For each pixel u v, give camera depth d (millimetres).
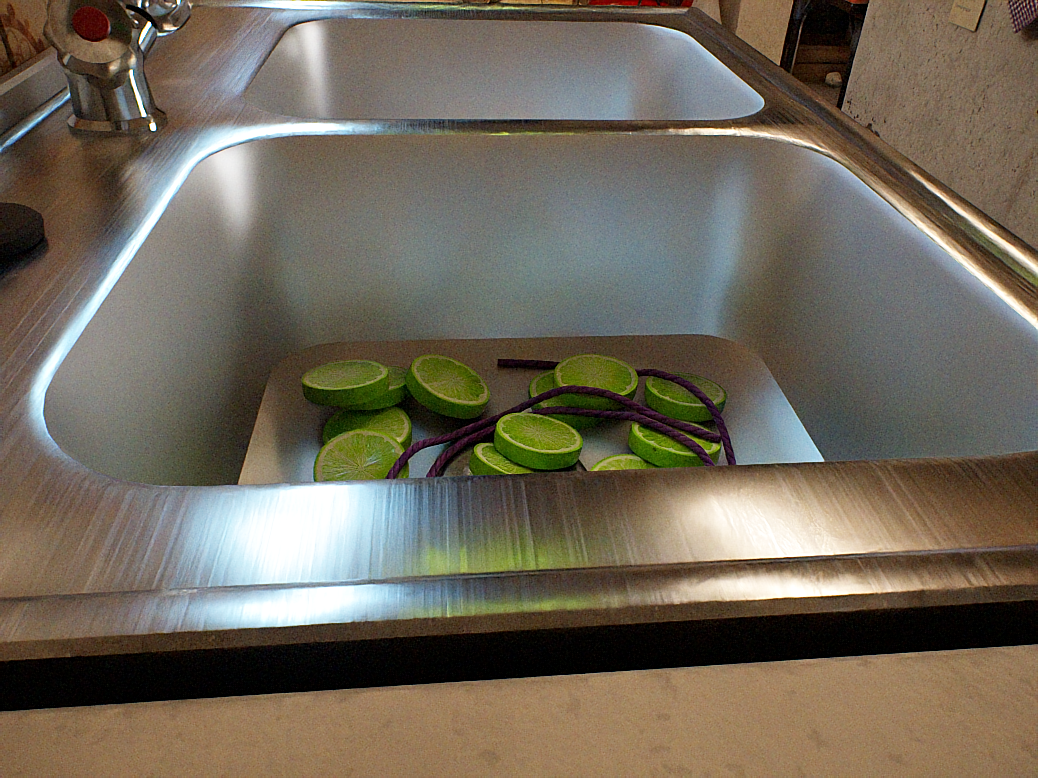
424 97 832
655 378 539
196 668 192
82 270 340
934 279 391
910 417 407
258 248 511
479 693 182
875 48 1640
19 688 190
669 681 186
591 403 507
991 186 1306
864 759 172
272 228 514
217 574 207
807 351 516
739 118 550
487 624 195
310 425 508
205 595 197
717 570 209
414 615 194
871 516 233
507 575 207
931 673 190
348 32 790
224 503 229
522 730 175
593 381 522
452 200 528
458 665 201
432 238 541
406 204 526
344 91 817
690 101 755
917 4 1491
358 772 166
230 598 196
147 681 193
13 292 323
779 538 225
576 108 853
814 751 173
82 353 299
